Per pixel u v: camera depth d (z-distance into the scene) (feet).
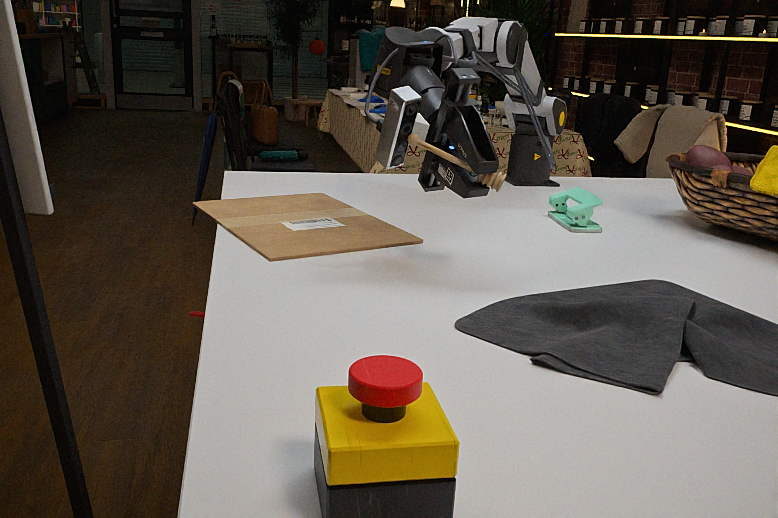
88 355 7.902
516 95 4.085
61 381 3.969
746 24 9.992
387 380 1.235
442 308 2.306
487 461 1.481
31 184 3.419
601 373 1.878
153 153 20.267
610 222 3.561
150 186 16.182
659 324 2.095
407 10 30.904
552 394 1.780
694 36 10.886
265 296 2.324
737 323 2.202
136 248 11.714
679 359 2.005
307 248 2.813
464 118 2.538
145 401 7.011
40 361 3.830
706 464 1.514
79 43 29.964
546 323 2.210
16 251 3.508
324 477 1.230
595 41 15.673
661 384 1.818
